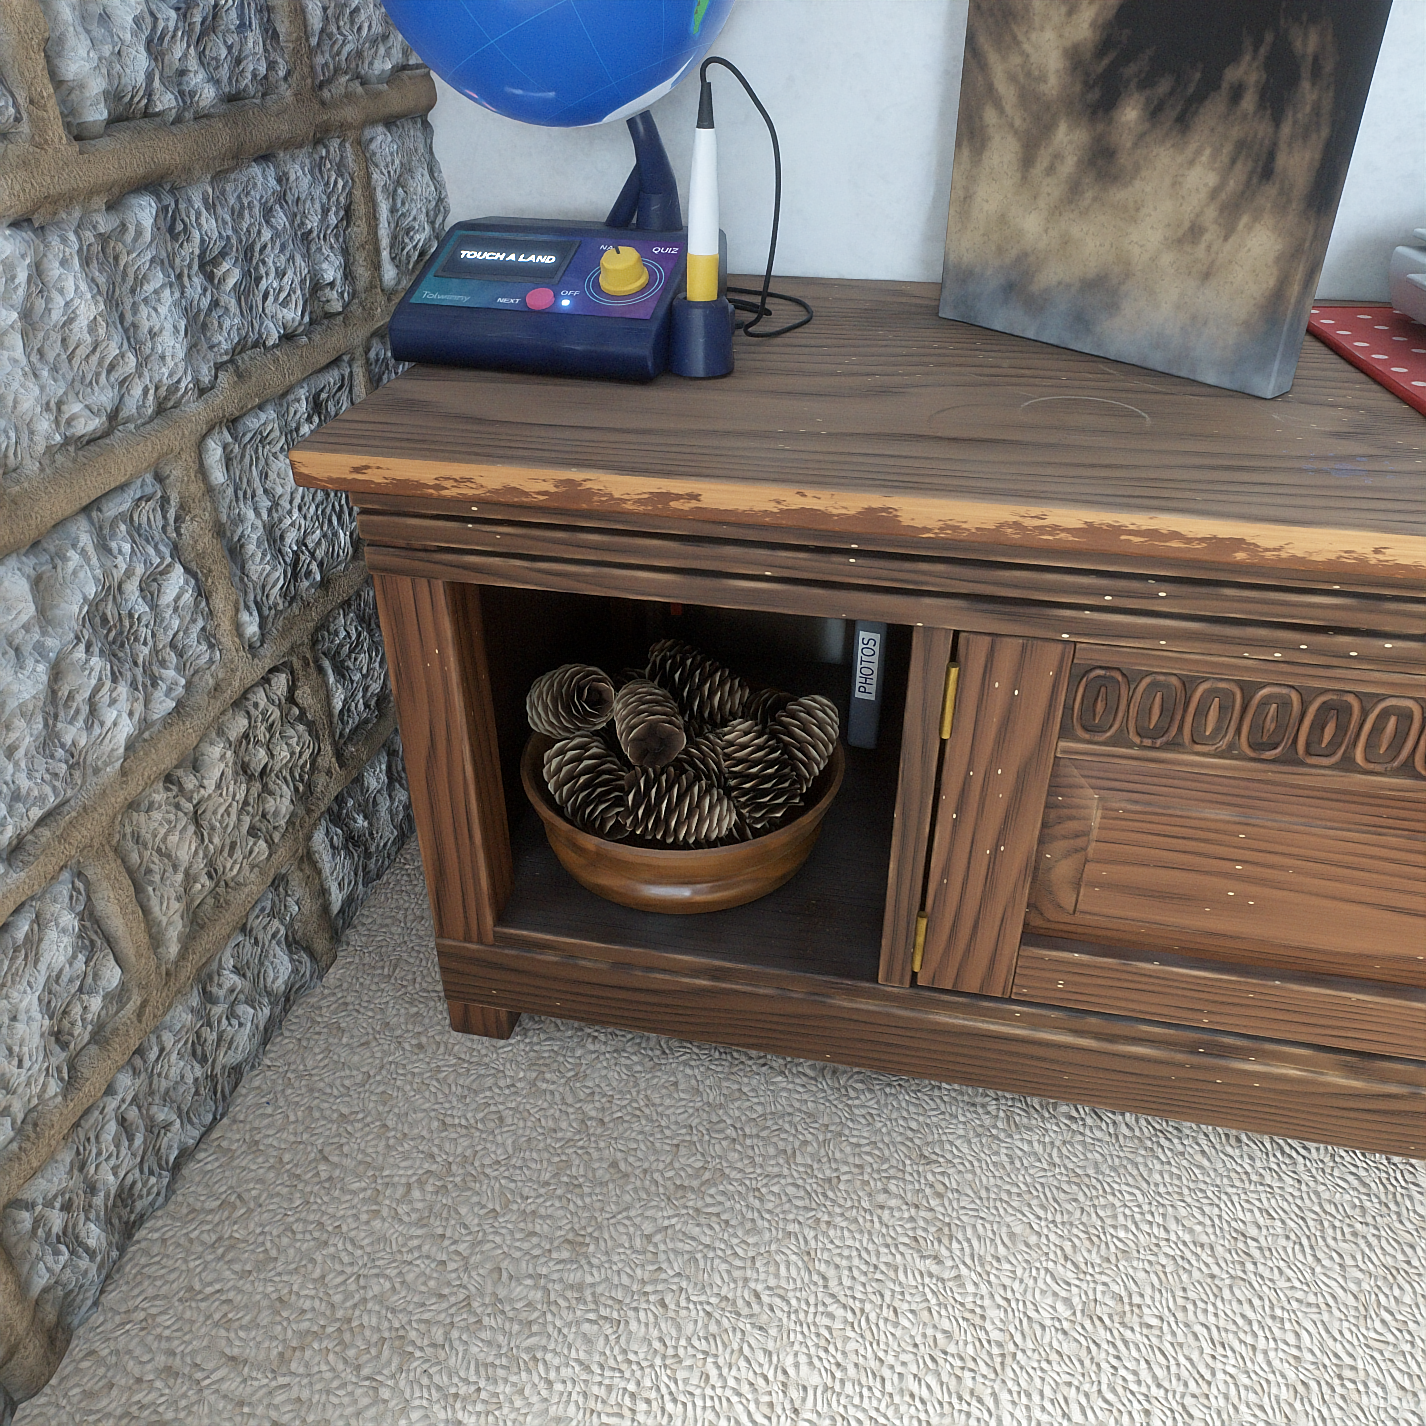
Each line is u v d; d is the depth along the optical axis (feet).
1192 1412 2.081
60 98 1.863
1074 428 2.046
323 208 2.618
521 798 2.906
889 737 3.232
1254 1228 2.382
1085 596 1.875
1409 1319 2.221
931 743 2.113
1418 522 1.698
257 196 2.375
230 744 2.462
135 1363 2.163
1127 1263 2.319
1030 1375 2.137
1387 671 1.871
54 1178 2.093
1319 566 1.715
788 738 2.633
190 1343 2.194
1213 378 2.235
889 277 3.053
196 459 2.249
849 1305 2.249
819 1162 2.518
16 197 1.765
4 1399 2.058
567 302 2.311
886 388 2.242
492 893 2.569
